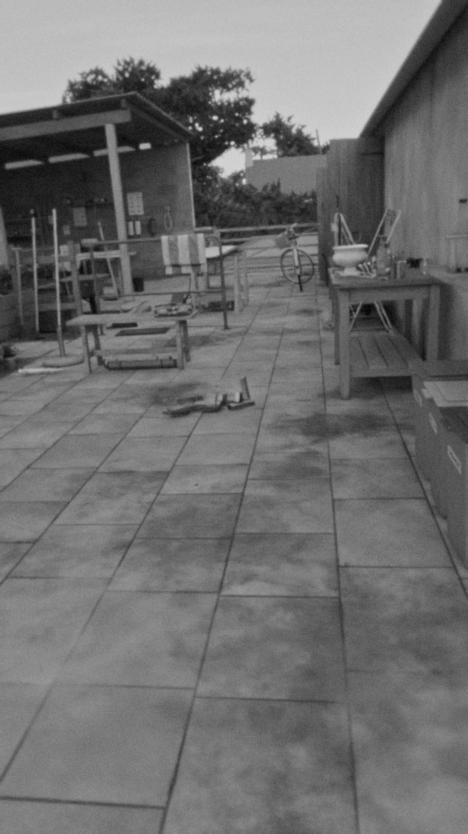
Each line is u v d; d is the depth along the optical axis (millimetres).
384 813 1275
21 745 1513
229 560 2267
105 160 14362
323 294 9697
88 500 2853
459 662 1683
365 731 1480
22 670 1767
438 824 1245
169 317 5151
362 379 4603
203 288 9991
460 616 1871
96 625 1946
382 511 2559
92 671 1743
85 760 1452
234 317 7987
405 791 1320
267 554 2290
